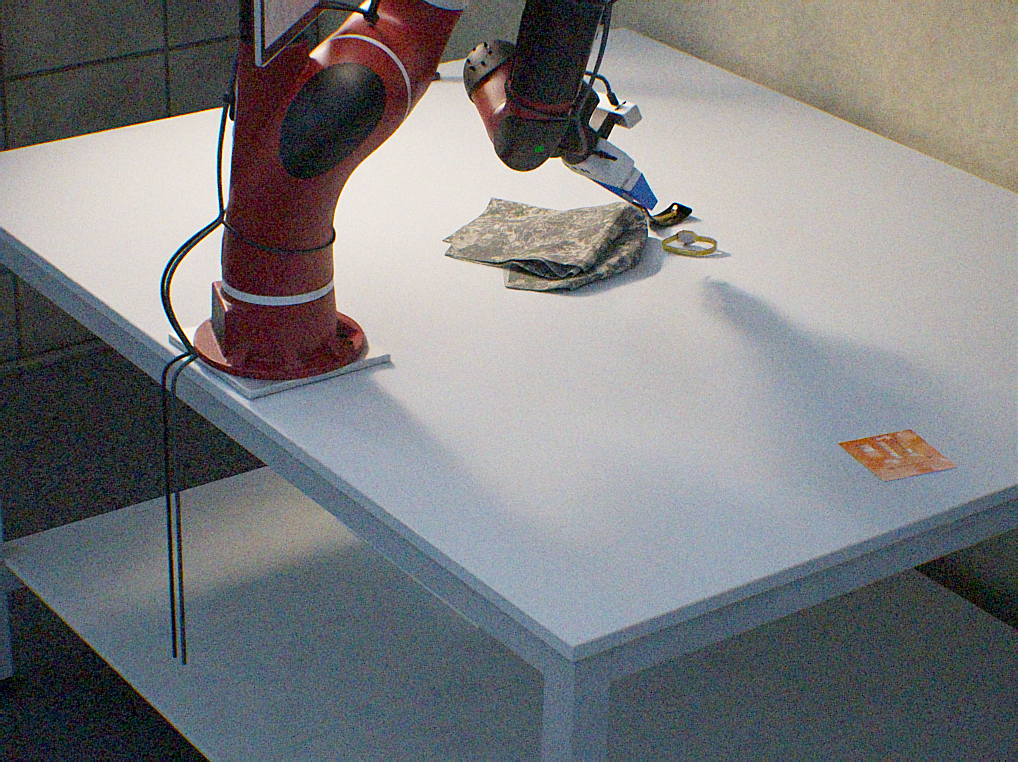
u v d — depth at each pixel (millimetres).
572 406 2925
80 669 4029
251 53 2842
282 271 2921
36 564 3839
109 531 3939
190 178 3568
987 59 3649
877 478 2778
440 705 3509
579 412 2911
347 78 2838
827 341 3111
